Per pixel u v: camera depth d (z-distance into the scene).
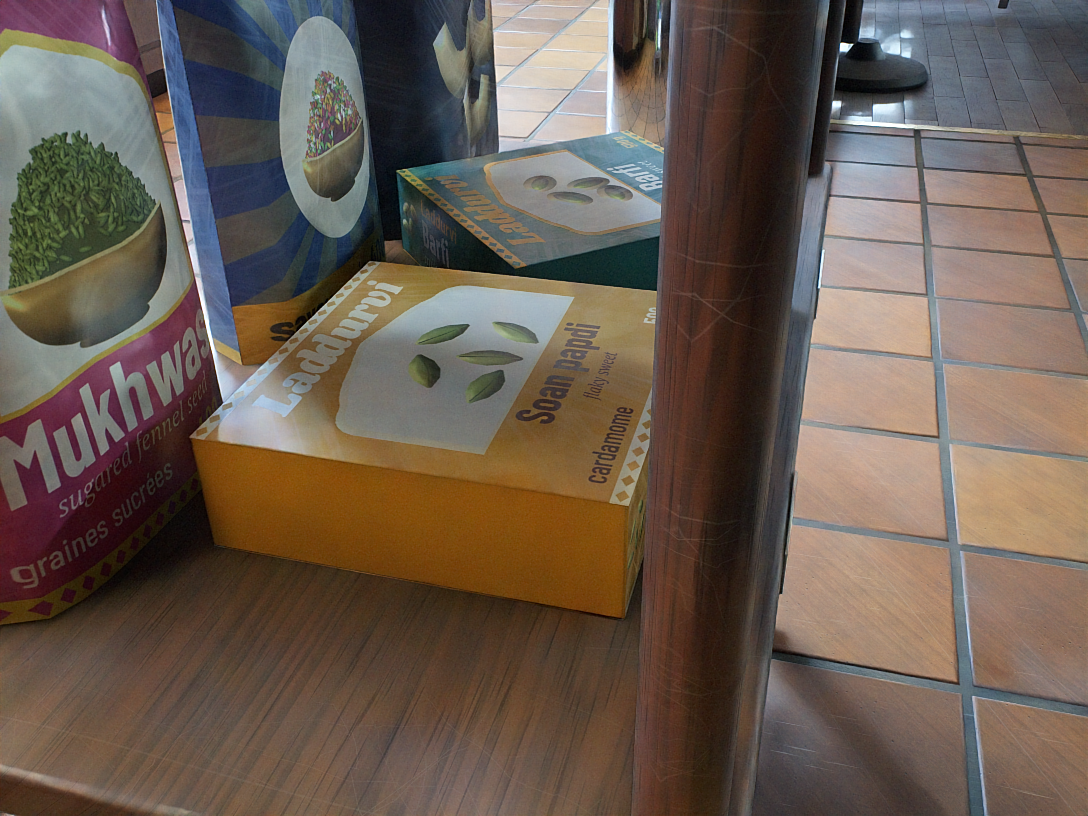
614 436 0.366
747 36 0.152
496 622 0.359
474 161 0.622
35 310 0.330
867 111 2.403
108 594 0.374
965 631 0.971
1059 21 3.195
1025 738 0.862
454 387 0.397
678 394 0.187
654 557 0.211
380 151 0.620
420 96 0.611
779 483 0.426
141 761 0.310
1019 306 1.545
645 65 1.942
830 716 0.885
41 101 0.326
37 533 0.349
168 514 0.408
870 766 0.840
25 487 0.340
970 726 0.876
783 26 0.151
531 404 0.385
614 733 0.317
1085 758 0.844
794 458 0.444
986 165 2.076
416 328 0.439
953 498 1.146
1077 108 2.402
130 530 0.387
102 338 0.360
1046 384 1.350
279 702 0.329
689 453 0.191
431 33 0.602
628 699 0.329
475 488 0.346
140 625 0.360
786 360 0.513
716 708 0.226
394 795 0.299
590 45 3.005
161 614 0.364
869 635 0.966
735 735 0.240
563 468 0.350
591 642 0.350
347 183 0.535
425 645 0.350
